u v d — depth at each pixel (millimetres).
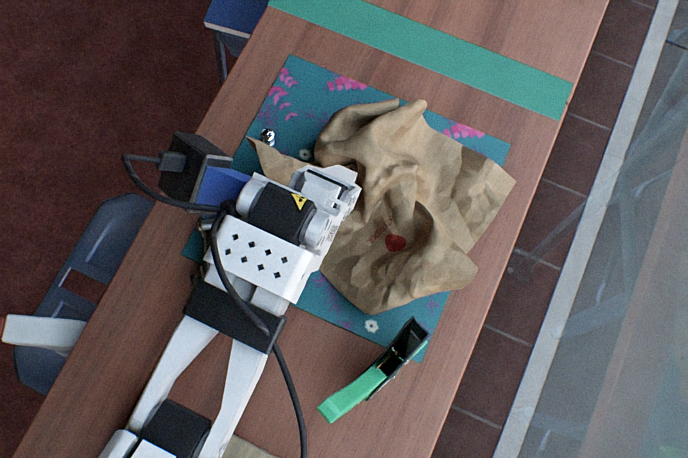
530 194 656
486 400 1501
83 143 1829
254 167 661
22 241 1746
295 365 606
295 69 693
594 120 1707
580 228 1617
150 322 616
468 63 698
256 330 353
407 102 683
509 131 676
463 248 635
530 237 1614
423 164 658
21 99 1867
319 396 598
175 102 1867
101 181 1797
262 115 678
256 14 1054
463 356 610
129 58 1907
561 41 707
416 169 589
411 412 595
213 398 597
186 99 1870
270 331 352
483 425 1485
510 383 1513
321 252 398
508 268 1591
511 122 679
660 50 1764
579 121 1706
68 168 1807
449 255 571
